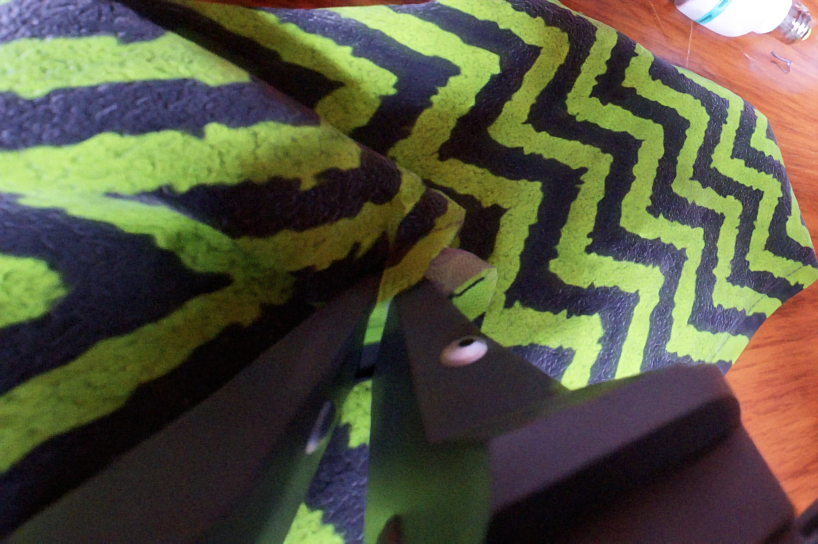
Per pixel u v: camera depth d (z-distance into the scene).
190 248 0.062
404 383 0.056
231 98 0.063
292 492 0.052
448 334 0.063
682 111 0.154
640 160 0.138
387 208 0.081
